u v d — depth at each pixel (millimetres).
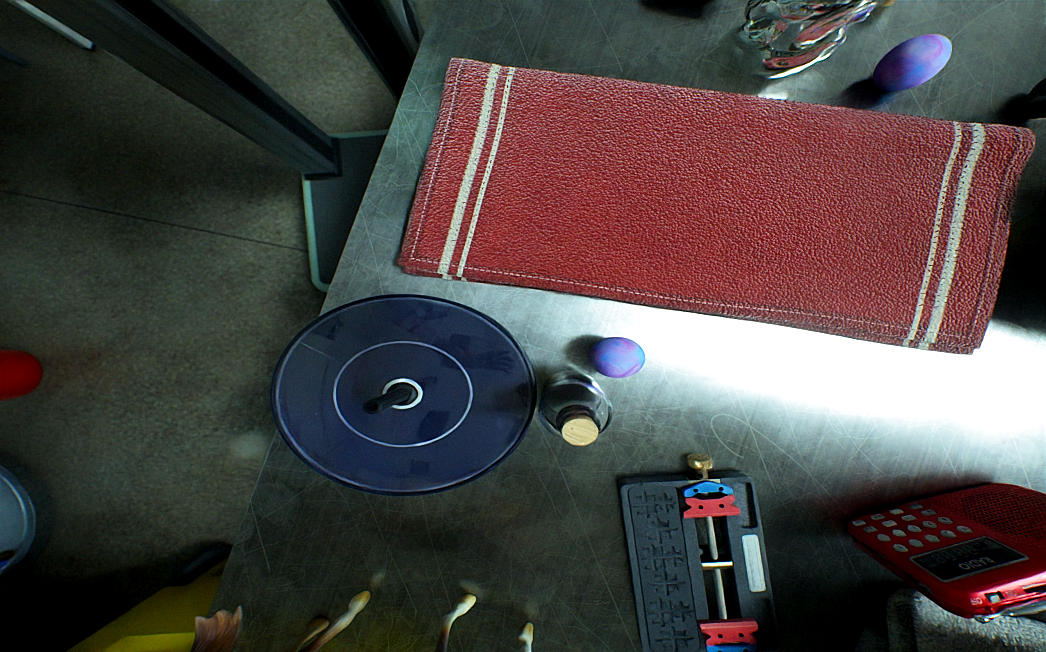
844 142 240
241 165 1200
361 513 251
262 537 253
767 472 244
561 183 245
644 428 247
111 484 1177
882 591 239
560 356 251
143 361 1188
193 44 553
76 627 1165
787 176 241
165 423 1179
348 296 257
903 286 236
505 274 243
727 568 241
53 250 1210
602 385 249
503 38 259
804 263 239
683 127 244
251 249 1189
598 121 246
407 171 258
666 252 242
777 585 241
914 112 249
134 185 1209
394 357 210
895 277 237
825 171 240
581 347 250
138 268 1199
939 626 211
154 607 873
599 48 257
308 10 1211
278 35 1211
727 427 246
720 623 227
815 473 243
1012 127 237
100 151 1216
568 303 252
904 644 221
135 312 1194
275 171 1196
